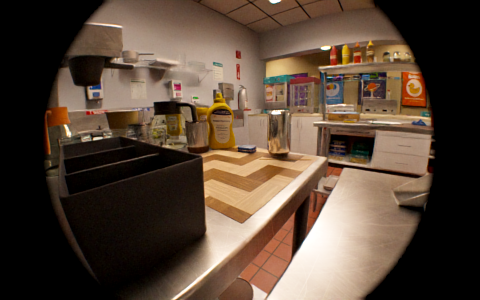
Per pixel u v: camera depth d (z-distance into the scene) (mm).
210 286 139
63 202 87
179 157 202
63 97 1426
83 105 1594
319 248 183
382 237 184
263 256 1188
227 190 290
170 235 151
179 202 155
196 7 2484
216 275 144
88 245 98
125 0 1703
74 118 1526
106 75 1729
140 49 1970
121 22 1739
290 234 1398
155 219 138
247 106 3455
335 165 2892
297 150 3212
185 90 2547
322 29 2956
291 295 132
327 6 2565
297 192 284
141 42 1964
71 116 1501
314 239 198
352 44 2779
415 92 3261
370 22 2426
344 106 3094
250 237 184
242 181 324
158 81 2212
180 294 118
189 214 166
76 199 93
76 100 1534
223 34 2993
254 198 261
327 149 1830
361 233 198
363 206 255
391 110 2435
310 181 338
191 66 2236
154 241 139
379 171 2460
